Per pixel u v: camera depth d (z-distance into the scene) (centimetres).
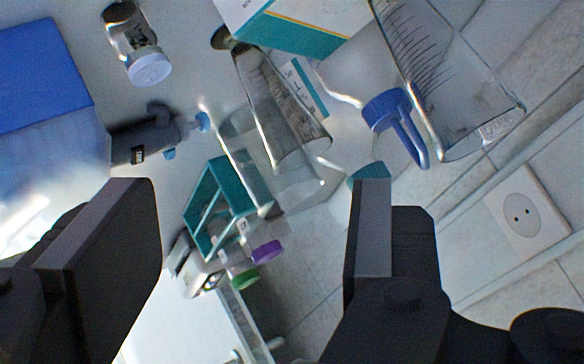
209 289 97.9
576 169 69.0
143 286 13.3
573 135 67.9
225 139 74.8
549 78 74.3
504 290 91.8
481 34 78.0
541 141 71.5
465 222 86.0
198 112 64.4
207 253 87.8
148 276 13.5
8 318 9.0
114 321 11.9
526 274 80.4
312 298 143.1
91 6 44.7
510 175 75.6
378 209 11.5
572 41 70.4
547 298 85.5
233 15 39.3
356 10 43.4
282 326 162.2
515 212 76.7
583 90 71.2
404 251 11.0
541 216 73.7
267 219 98.2
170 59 55.1
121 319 12.2
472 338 8.9
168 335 181.8
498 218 79.4
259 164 87.3
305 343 154.0
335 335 8.3
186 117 65.5
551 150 70.8
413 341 8.1
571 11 69.3
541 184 73.5
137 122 61.6
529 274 86.8
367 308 8.8
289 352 163.8
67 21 44.8
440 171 94.8
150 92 58.1
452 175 93.0
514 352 8.0
